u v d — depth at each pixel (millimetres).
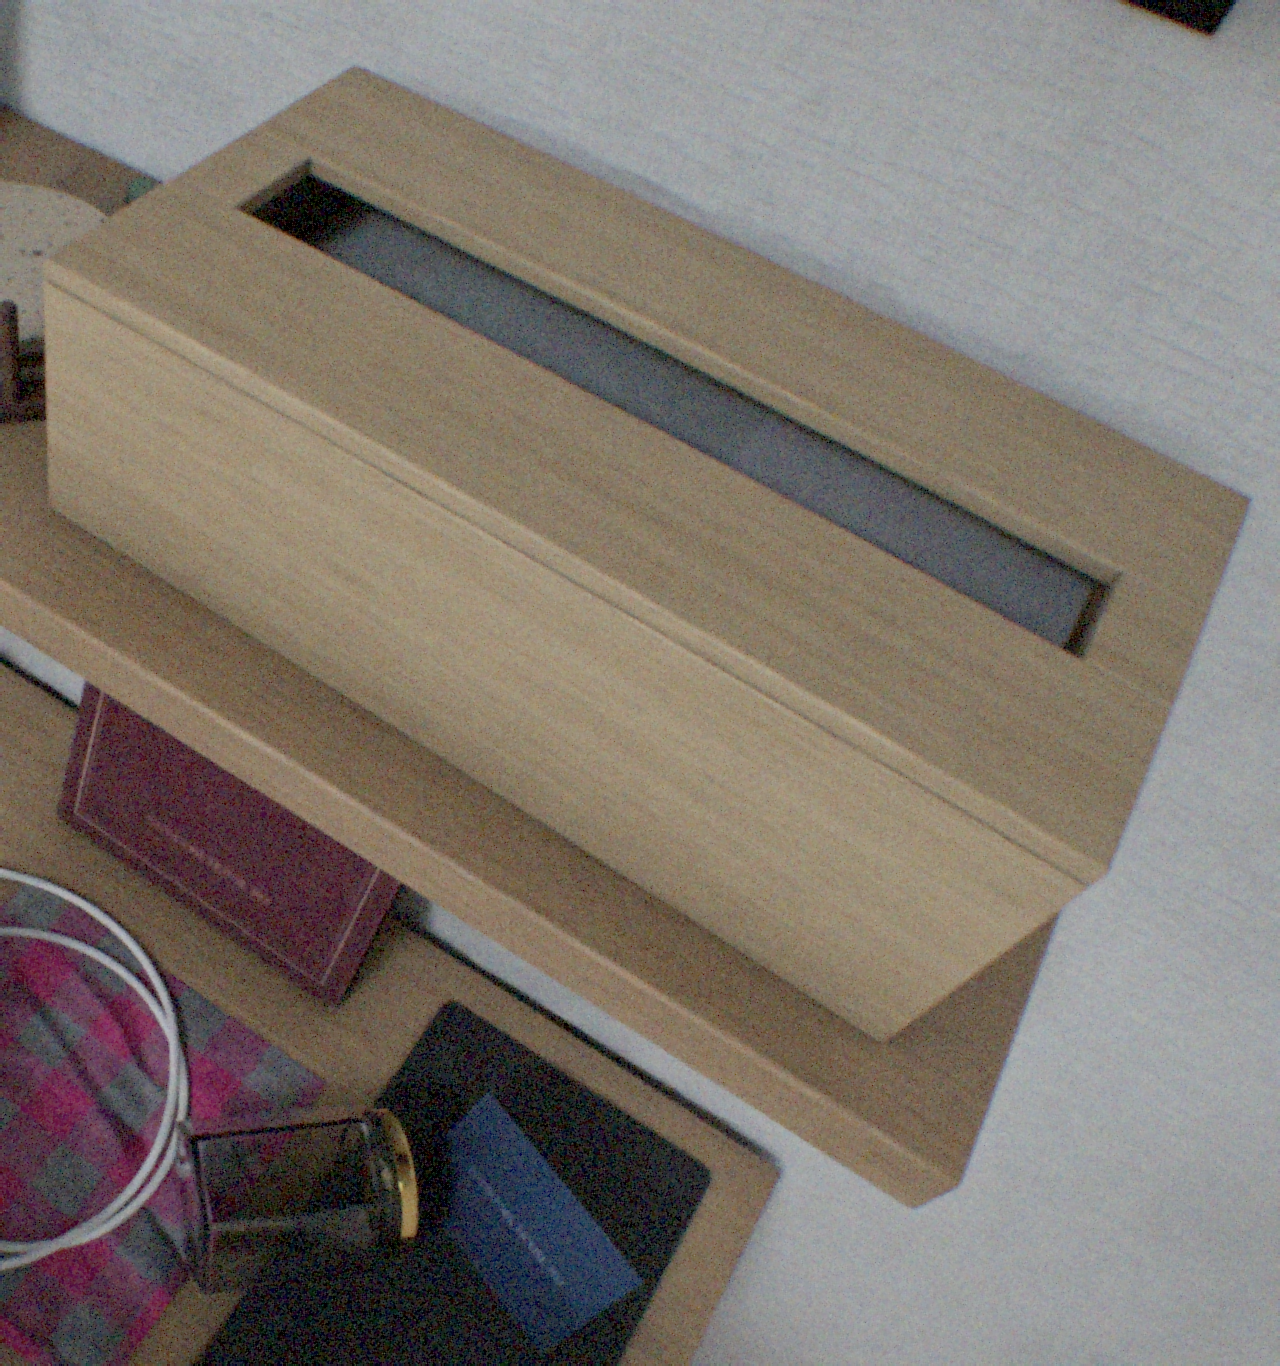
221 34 411
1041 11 280
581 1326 553
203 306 293
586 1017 670
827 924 279
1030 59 288
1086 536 275
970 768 237
